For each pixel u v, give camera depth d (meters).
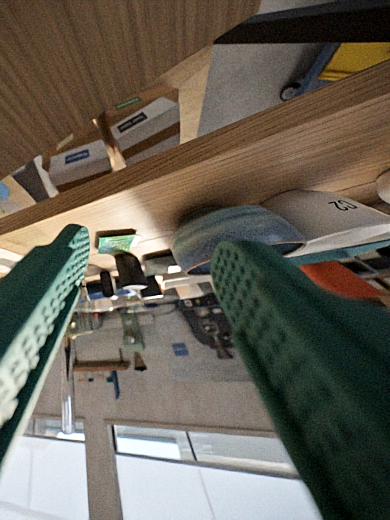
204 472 1.254
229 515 1.124
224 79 0.827
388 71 0.116
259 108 0.967
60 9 0.161
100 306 0.639
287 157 0.146
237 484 1.174
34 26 0.169
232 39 0.454
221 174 0.155
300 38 0.325
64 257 0.052
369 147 0.145
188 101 0.647
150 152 0.551
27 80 0.204
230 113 0.975
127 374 1.719
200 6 0.168
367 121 0.123
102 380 1.776
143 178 0.159
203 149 0.148
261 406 1.278
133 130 0.485
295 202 0.171
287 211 0.174
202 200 0.189
